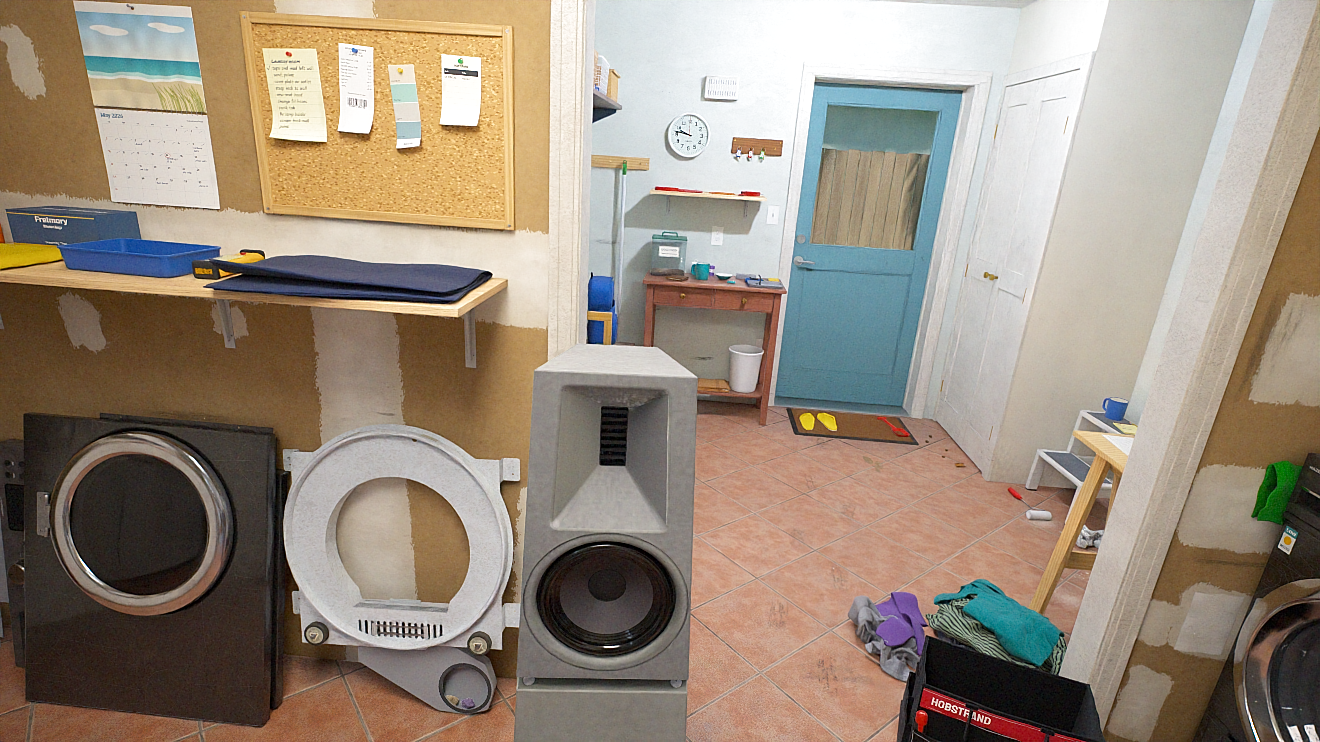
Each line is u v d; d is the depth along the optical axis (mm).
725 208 4072
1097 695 1874
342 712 1871
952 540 2952
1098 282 3183
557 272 1601
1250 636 1633
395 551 1914
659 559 960
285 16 1466
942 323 4197
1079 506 2286
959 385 4038
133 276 1401
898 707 2013
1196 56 2856
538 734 1054
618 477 965
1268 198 1437
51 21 1522
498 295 1649
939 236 4135
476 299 1411
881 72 3759
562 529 936
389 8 1460
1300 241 1472
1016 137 3554
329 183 1582
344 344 1721
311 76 1506
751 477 3421
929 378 4298
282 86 1518
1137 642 1827
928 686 1714
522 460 1790
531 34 1455
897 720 1965
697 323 4315
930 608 2481
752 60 3801
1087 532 3023
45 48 1542
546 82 1484
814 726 1926
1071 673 1957
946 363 4236
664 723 1058
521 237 1599
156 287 1340
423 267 1516
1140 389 3287
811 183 4140
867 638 2280
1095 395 3359
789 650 2220
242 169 1597
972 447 3767
